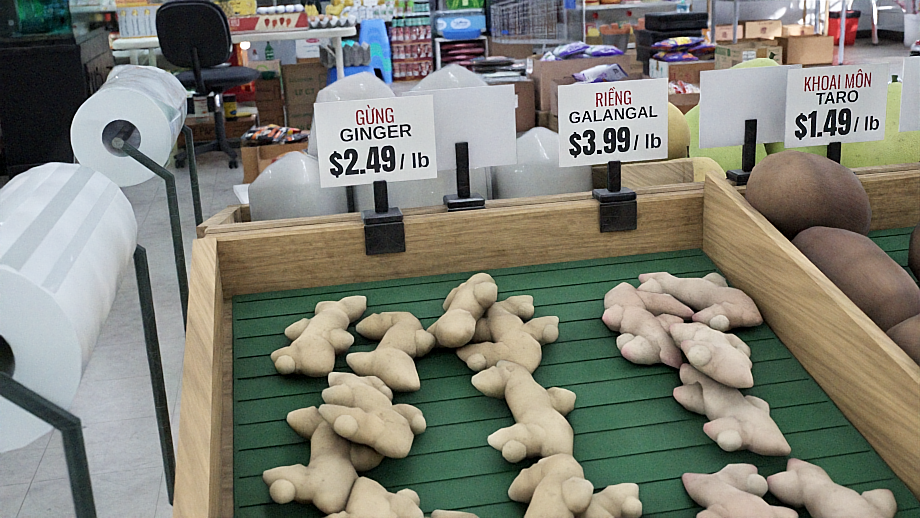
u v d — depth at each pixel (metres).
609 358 0.834
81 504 0.497
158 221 4.903
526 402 0.741
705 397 0.751
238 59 8.491
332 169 0.922
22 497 2.372
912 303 0.788
